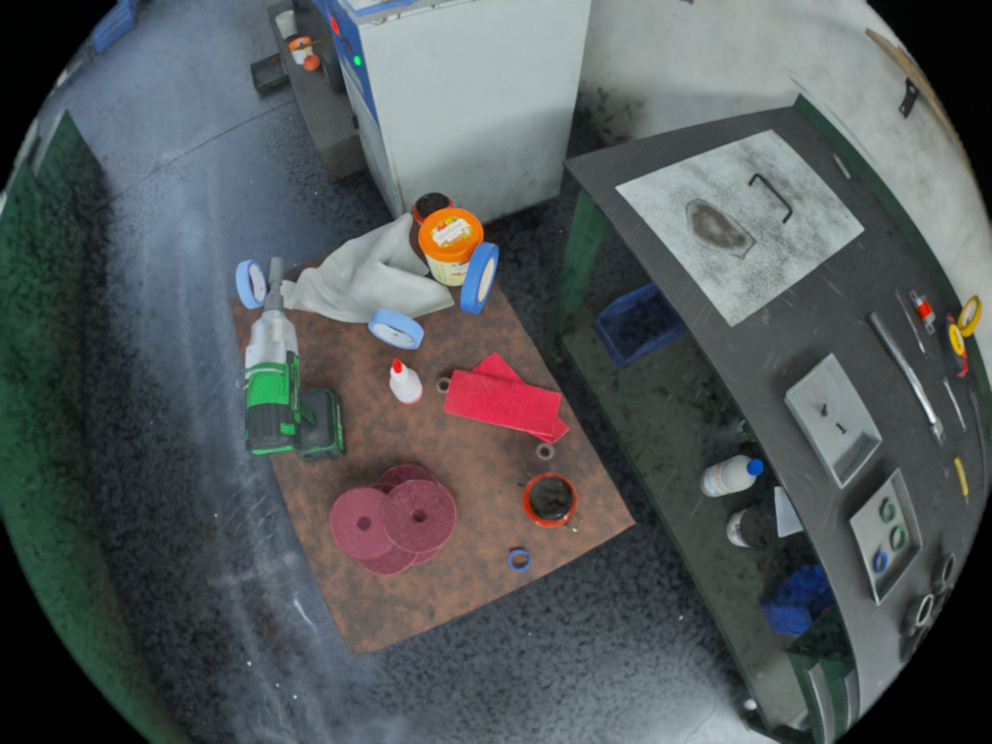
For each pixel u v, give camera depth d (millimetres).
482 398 779
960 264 621
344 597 665
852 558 507
